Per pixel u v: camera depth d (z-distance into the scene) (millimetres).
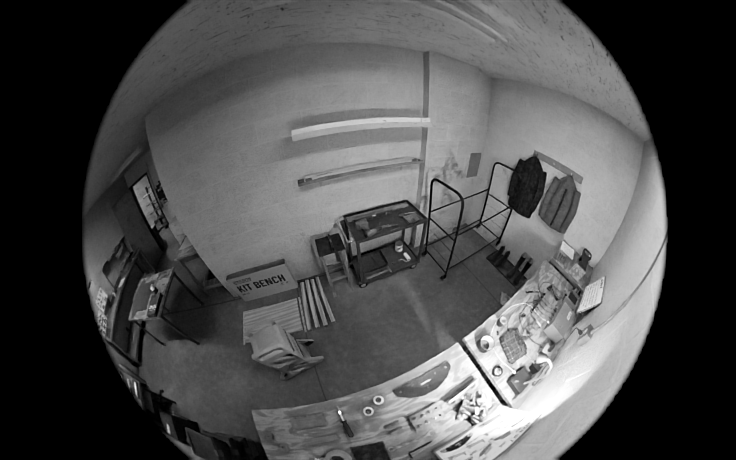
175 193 999
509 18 238
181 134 780
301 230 1912
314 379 1324
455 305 1947
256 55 757
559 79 569
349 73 1177
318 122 1302
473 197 2854
